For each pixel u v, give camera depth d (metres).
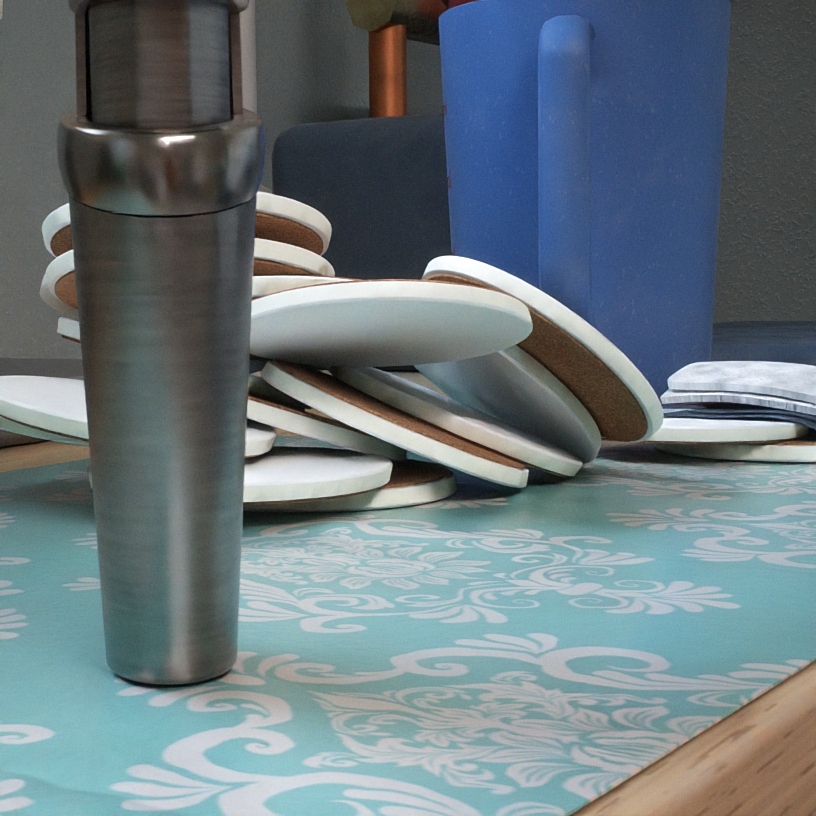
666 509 0.422
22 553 0.367
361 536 0.379
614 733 0.222
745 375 0.540
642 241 0.601
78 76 0.244
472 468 0.428
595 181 0.596
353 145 1.004
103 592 0.253
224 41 0.237
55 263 0.443
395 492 0.429
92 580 0.339
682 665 0.258
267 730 0.226
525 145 0.603
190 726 0.228
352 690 0.247
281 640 0.281
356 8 1.063
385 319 0.416
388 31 1.061
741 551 0.359
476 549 0.364
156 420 0.234
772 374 0.536
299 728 0.227
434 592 0.320
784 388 0.524
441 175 0.969
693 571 0.335
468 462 0.427
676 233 0.606
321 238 0.452
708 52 0.605
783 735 0.233
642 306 0.604
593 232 0.599
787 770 0.235
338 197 1.013
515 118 0.604
